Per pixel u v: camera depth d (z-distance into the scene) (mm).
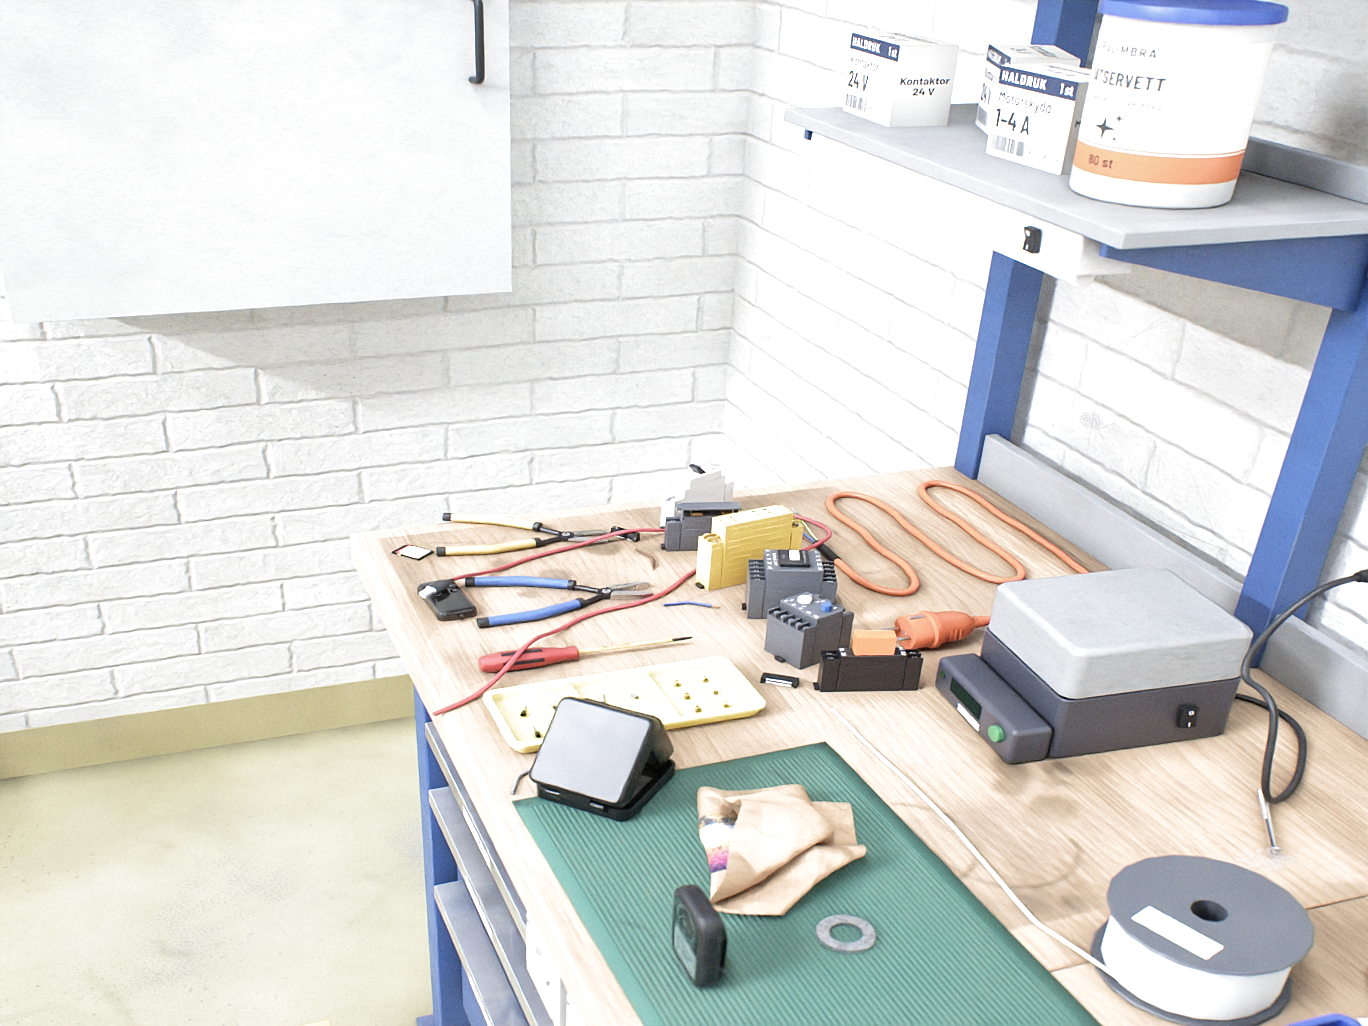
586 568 1467
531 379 2339
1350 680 1229
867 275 1968
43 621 2287
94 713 2408
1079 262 1065
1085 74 1173
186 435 2198
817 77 1999
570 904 1006
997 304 1593
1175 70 1018
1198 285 1394
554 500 2478
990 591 1450
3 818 2321
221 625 2397
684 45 2125
